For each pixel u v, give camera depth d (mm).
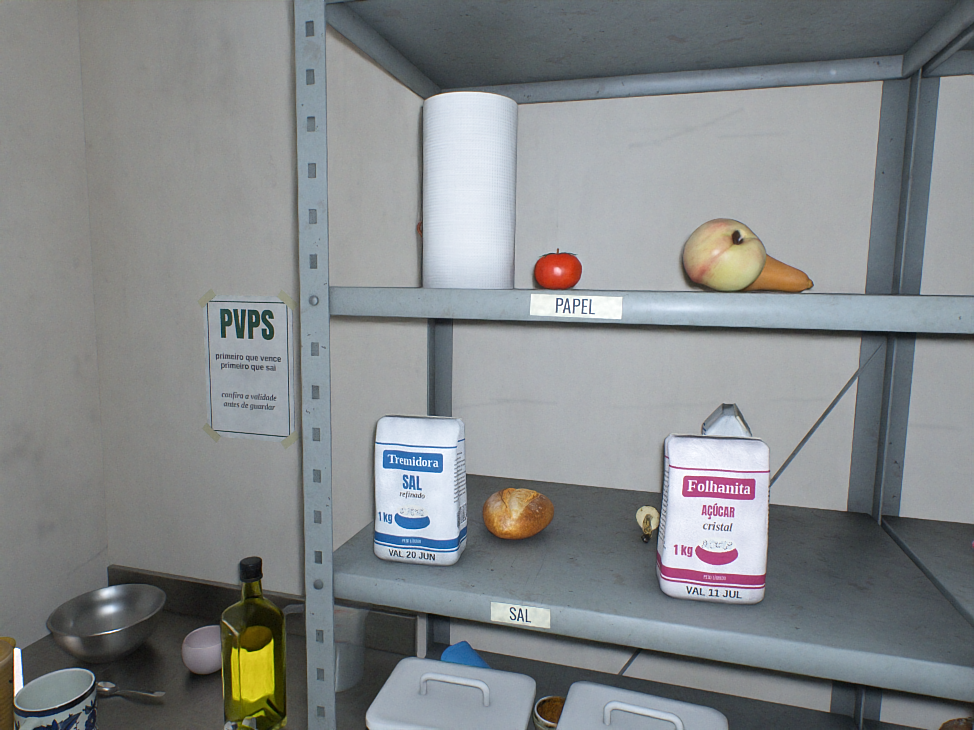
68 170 1310
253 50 1213
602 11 771
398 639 1240
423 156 762
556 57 927
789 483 1032
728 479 678
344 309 714
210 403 1325
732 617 665
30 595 1272
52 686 985
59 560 1331
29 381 1250
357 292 707
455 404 1177
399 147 1153
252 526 1333
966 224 926
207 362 1316
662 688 1085
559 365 1115
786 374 1015
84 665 1192
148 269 1335
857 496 987
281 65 1200
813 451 1016
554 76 1011
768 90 979
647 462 1091
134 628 1184
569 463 1129
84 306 1361
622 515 958
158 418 1370
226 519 1349
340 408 1245
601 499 1029
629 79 1001
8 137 1189
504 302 662
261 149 1231
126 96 1304
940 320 556
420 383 1192
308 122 700
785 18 783
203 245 1291
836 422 1003
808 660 617
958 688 583
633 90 1001
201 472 1354
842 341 988
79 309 1350
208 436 1339
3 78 1175
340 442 1253
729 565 686
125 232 1341
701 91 979
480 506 988
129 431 1396
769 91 978
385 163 1164
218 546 1363
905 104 914
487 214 729
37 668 1181
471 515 949
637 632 661
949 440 962
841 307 576
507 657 1169
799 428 1018
